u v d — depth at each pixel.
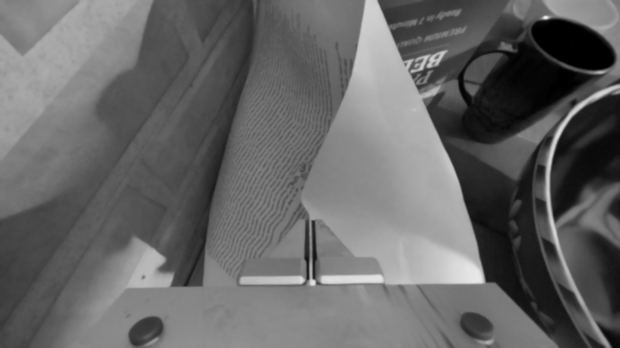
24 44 0.090
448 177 0.127
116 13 0.122
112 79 0.125
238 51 0.247
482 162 0.330
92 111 0.120
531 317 0.260
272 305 0.061
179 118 0.186
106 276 0.157
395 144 0.108
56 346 0.135
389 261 0.140
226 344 0.052
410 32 0.170
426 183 0.120
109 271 0.158
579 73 0.226
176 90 0.176
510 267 0.280
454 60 0.213
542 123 0.363
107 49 0.121
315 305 0.061
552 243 0.164
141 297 0.064
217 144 0.255
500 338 0.053
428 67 0.209
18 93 0.094
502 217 0.300
